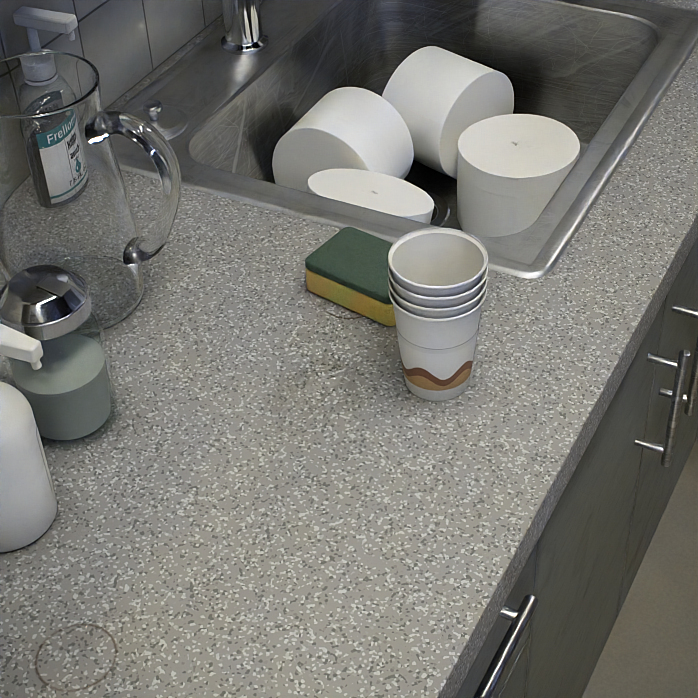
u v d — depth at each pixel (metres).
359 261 1.100
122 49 1.369
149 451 0.984
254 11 1.426
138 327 1.097
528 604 0.996
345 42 1.573
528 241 1.162
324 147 1.408
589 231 1.173
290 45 1.462
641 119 1.306
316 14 1.513
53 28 1.130
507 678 1.208
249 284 1.135
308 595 0.875
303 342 1.073
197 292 1.130
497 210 1.404
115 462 0.977
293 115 1.500
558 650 1.416
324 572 0.889
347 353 1.060
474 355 1.052
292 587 0.880
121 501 0.947
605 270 1.129
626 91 1.352
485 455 0.967
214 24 1.510
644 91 1.351
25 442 0.870
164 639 0.852
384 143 1.424
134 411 1.019
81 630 0.860
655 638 1.931
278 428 0.997
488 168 1.387
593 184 1.223
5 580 0.895
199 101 1.373
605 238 1.164
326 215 1.202
